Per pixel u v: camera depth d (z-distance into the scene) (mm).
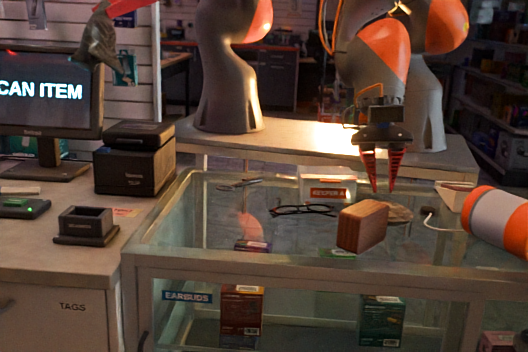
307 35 7375
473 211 948
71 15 2679
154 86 2756
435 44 1433
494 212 913
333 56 1196
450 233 3397
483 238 950
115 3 911
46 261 888
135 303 912
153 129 1255
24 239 966
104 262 893
